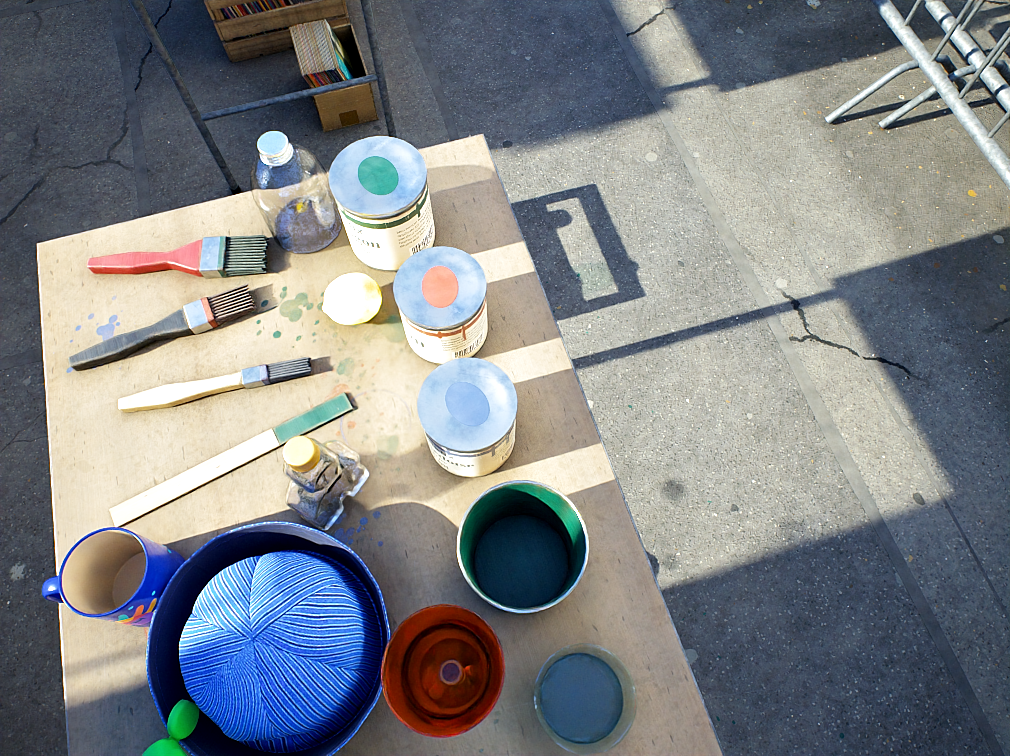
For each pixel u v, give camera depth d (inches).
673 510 61.27
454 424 28.47
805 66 81.67
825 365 66.66
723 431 64.11
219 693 24.61
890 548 59.88
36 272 71.09
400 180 32.33
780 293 69.77
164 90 80.63
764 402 65.21
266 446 32.12
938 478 62.29
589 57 82.37
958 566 59.29
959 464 62.79
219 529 30.80
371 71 81.65
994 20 84.46
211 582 26.87
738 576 59.04
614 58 82.29
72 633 29.13
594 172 75.76
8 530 60.83
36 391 65.95
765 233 72.57
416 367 33.82
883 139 77.37
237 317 34.94
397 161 32.77
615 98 79.87
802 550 59.87
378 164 32.69
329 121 77.01
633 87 80.51
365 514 31.03
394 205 31.70
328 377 33.64
